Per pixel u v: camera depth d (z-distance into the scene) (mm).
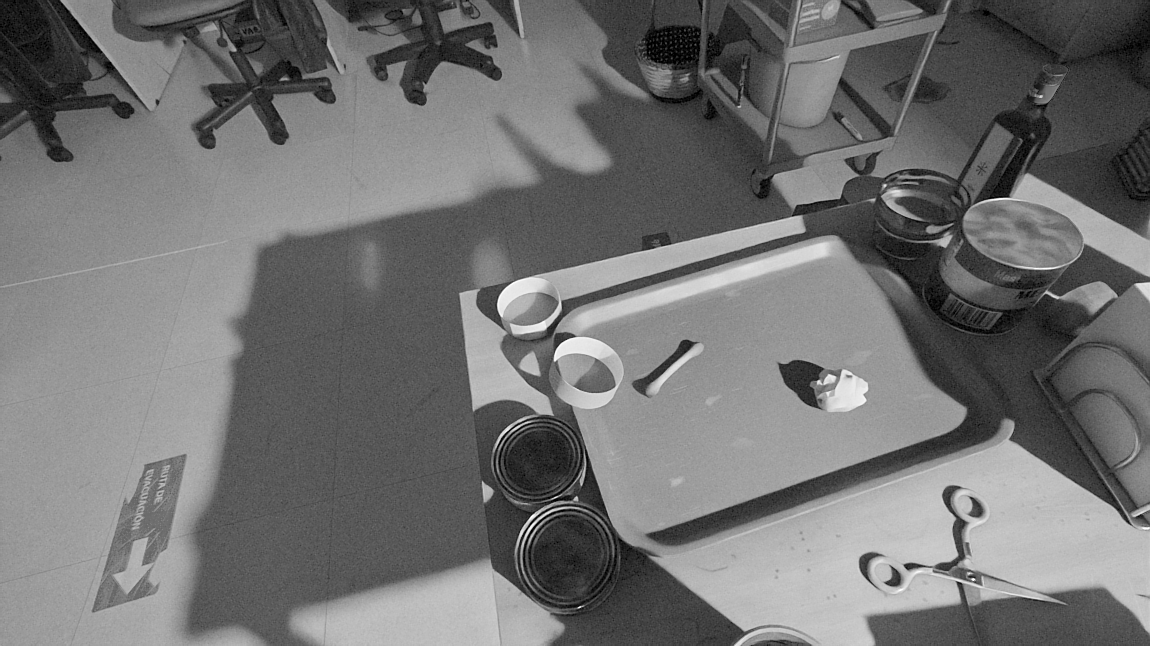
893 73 2172
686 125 2097
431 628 1138
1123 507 463
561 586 442
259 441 1443
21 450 1497
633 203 1860
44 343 1725
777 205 1790
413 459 1371
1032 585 438
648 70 2087
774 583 455
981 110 1981
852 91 1839
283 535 1286
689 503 498
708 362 585
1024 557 450
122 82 2730
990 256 510
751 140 1761
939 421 521
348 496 1328
